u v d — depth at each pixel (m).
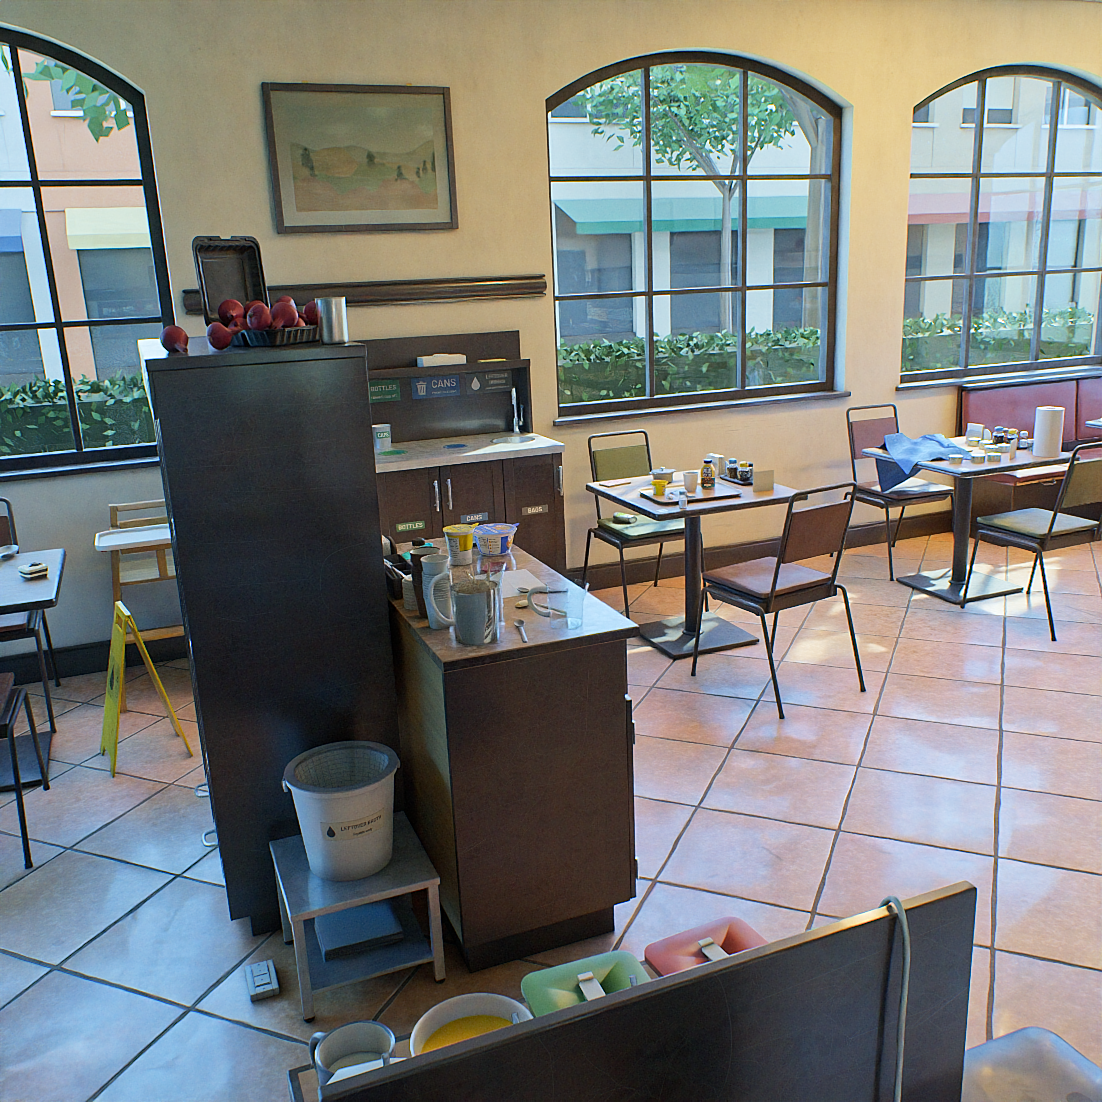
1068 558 5.888
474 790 2.477
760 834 3.196
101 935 2.837
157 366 2.363
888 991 0.933
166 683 4.602
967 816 3.248
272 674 2.641
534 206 5.060
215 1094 2.263
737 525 5.947
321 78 4.561
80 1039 2.445
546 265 5.152
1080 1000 2.436
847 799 3.383
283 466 2.529
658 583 5.743
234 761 2.656
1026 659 4.467
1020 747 3.682
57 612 4.661
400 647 2.787
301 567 2.605
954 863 3.002
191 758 3.866
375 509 2.643
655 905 2.865
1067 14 5.992
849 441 5.880
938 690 4.190
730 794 3.443
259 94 4.482
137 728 4.147
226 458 2.474
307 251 4.708
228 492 2.494
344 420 2.560
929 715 3.967
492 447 4.799
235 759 2.656
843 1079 0.938
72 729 4.163
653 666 4.564
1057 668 4.358
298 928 2.400
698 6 5.139
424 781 2.739
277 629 2.618
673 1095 0.862
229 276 2.741
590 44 4.979
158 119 4.358
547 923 2.650
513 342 5.147
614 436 5.516
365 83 4.635
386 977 2.617
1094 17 6.070
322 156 4.626
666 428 5.624
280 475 2.532
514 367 5.037
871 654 4.596
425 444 4.961
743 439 5.828
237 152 4.503
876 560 6.003
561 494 4.839
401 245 4.861
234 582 2.550
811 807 3.340
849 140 5.669
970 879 2.923
